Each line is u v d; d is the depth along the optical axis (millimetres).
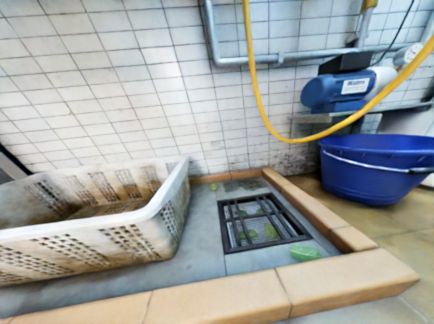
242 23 387
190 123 504
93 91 422
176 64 414
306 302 175
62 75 395
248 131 547
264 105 505
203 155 575
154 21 364
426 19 435
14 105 415
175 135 520
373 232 333
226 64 400
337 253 258
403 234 319
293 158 639
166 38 383
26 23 339
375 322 196
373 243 235
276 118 535
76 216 473
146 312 179
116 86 423
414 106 371
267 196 474
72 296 237
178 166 347
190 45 397
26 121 439
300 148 617
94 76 405
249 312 170
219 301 182
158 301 189
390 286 185
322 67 398
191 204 467
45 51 367
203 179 601
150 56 398
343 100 398
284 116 535
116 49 382
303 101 446
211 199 483
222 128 528
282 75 464
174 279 245
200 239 323
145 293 201
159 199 199
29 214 386
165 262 278
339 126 331
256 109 509
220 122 516
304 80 480
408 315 199
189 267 263
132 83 424
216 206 441
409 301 213
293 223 345
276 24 397
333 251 262
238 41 405
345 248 248
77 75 399
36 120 441
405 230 329
